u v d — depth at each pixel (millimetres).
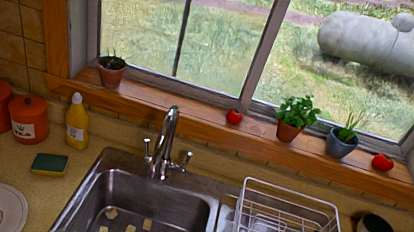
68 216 1007
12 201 998
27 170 1100
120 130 1233
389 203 1194
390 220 1208
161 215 1244
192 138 1214
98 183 1153
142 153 1256
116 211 1256
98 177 1138
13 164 1107
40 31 1086
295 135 1117
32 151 1161
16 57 1167
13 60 1177
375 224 1181
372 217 1173
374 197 1194
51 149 1183
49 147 1188
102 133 1261
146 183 1172
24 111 1102
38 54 1140
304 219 1159
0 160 1109
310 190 1207
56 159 1116
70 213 1016
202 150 1208
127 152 1239
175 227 1257
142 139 1236
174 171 1220
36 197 1036
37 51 1134
